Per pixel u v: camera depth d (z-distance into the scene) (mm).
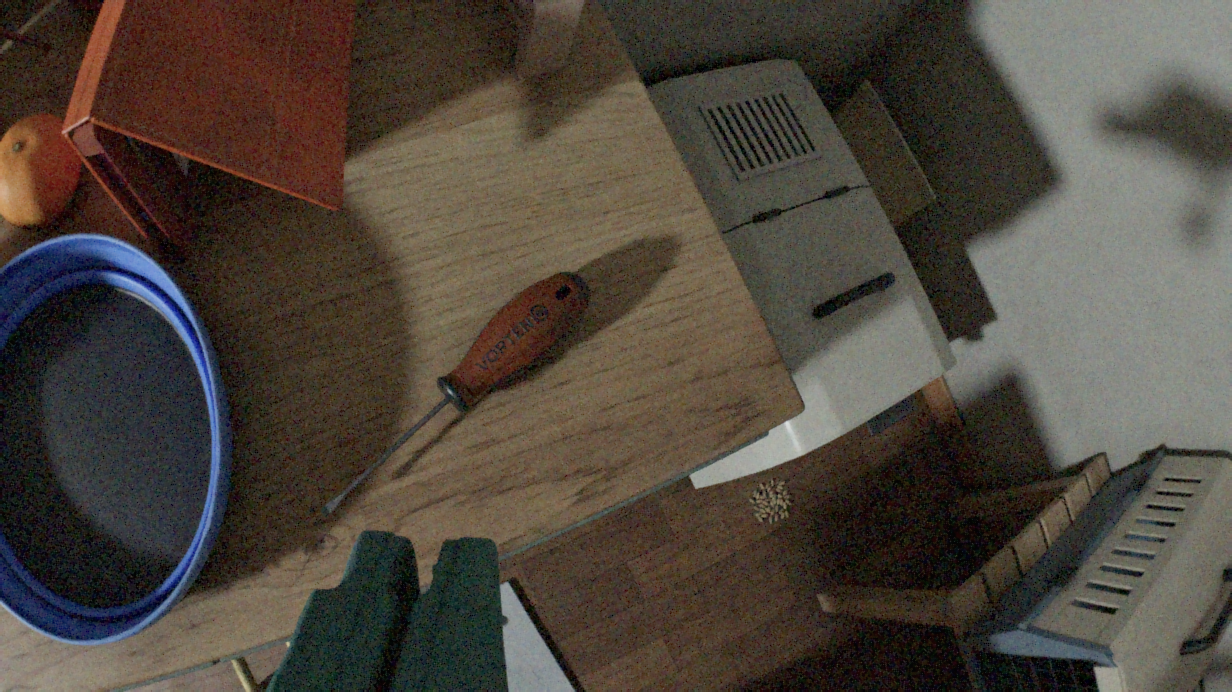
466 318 299
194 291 268
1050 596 640
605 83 352
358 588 115
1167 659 504
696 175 836
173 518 236
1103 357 871
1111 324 841
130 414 240
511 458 287
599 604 1036
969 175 1021
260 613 239
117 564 221
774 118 883
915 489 1236
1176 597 528
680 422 310
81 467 225
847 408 789
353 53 321
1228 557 576
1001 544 1187
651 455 303
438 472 277
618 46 362
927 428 1280
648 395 310
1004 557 792
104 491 227
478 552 131
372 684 95
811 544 1152
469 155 321
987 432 1170
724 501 1136
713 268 336
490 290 305
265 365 269
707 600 1080
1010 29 825
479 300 303
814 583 1133
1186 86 589
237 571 241
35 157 214
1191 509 613
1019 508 1048
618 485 295
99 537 221
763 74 904
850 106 1069
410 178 310
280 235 286
